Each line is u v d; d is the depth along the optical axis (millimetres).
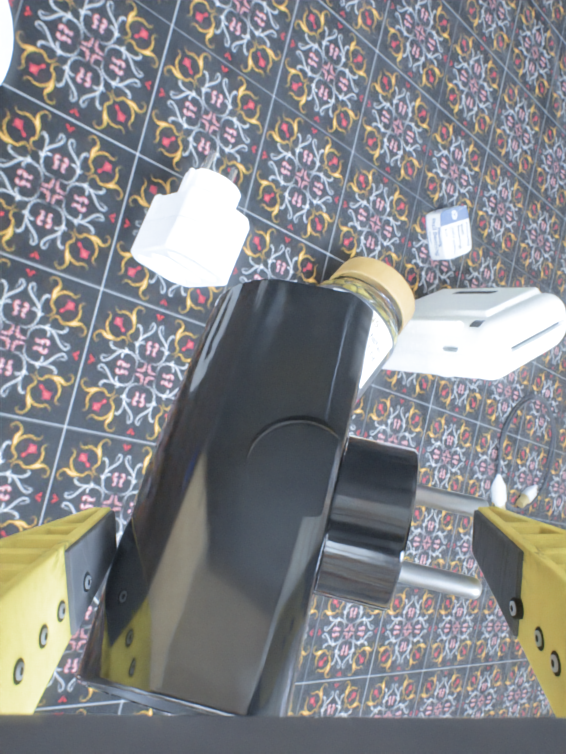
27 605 99
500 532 124
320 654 572
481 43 631
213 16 437
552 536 119
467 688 739
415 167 586
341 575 134
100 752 52
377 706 633
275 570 120
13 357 376
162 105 419
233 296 161
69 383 399
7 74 357
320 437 137
